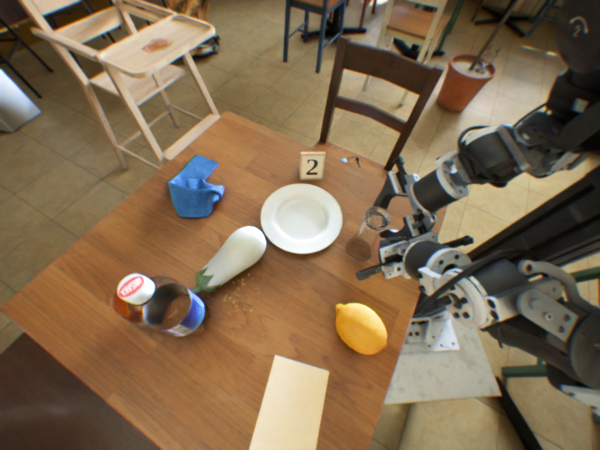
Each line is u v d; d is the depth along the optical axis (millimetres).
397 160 445
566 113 349
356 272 347
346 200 642
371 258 564
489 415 1034
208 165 678
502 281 223
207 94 1346
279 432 406
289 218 603
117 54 903
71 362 445
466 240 360
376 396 435
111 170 1605
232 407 421
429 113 2008
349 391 438
